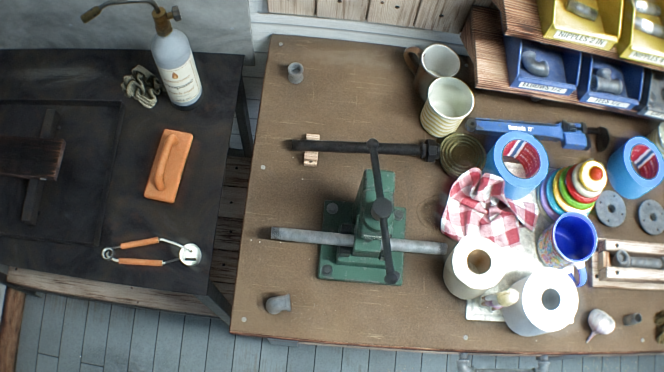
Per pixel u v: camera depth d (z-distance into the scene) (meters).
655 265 0.965
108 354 1.759
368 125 1.079
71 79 1.187
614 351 0.950
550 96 0.902
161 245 1.073
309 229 1.010
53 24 1.118
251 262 0.988
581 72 0.880
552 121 1.100
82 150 1.129
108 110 1.160
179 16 0.904
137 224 1.085
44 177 1.053
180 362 1.764
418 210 1.028
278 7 1.030
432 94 1.041
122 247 1.055
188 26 1.121
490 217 1.010
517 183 0.966
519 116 1.100
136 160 1.128
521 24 0.749
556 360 1.795
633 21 0.693
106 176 1.085
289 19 1.097
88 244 1.047
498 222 1.000
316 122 1.078
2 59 1.205
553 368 1.786
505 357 1.798
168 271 1.057
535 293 0.876
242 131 1.574
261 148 1.057
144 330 1.792
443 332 0.958
